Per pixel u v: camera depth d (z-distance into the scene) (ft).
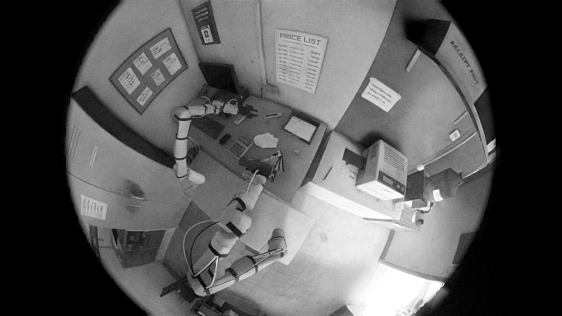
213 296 1.812
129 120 1.679
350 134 2.999
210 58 2.977
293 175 2.609
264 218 2.634
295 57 1.993
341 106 2.469
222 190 2.915
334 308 1.634
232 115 3.358
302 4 1.002
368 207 2.275
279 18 1.371
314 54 1.757
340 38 1.282
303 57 1.917
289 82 2.637
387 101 1.642
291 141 2.975
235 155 2.739
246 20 1.557
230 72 2.264
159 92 2.388
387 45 0.901
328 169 2.755
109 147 0.734
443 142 1.025
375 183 1.857
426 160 1.700
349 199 2.412
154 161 2.139
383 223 2.876
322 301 2.074
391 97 1.523
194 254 3.148
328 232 3.900
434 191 1.255
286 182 2.542
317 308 1.820
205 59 3.096
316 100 2.734
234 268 0.893
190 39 2.305
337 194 2.498
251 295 2.385
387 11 0.453
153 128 2.709
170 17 1.104
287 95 3.084
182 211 3.719
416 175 2.146
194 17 1.510
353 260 3.113
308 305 2.011
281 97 3.262
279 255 1.426
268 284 2.786
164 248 2.627
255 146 2.916
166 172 2.642
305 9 1.071
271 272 3.114
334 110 2.682
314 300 2.173
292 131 3.008
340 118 2.776
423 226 1.728
